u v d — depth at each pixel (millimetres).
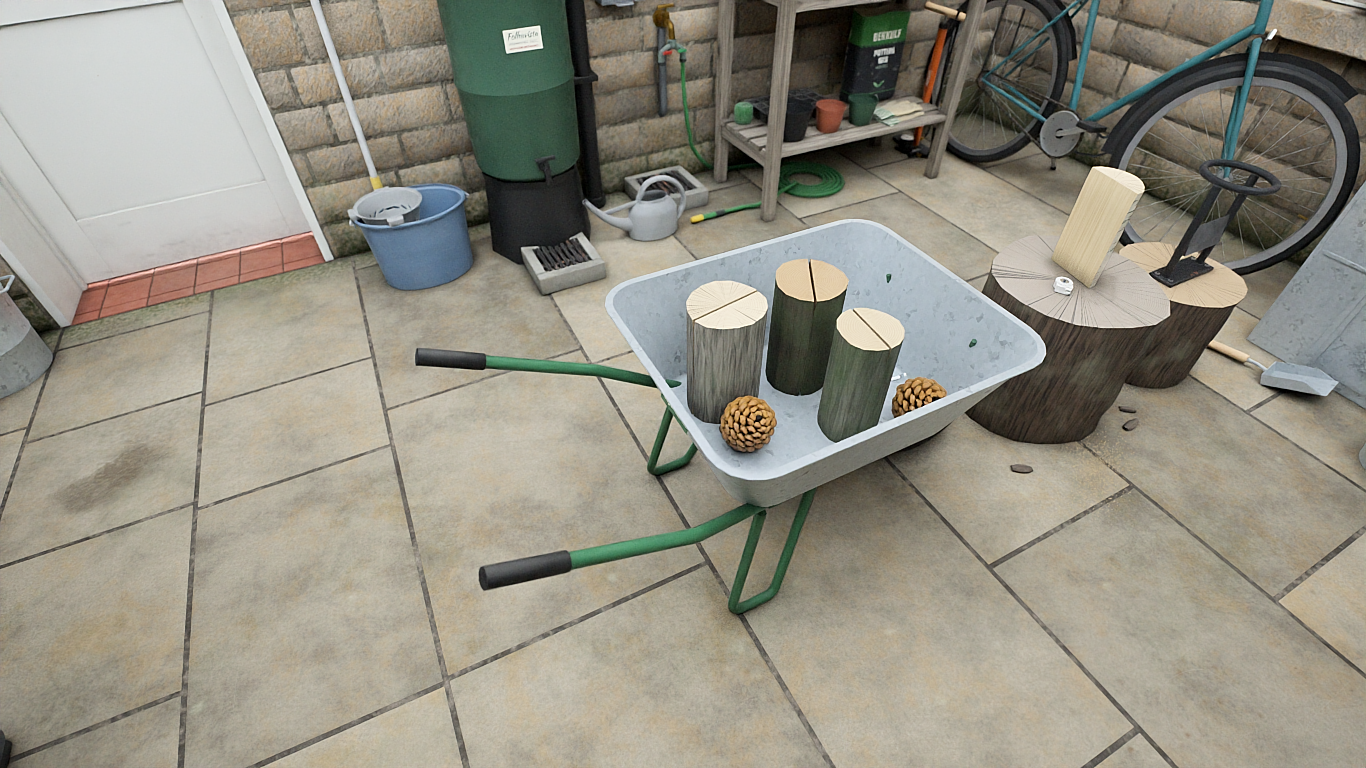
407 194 2172
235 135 2214
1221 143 2418
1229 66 1992
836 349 1146
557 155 2111
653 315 1323
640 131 2621
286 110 2013
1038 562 1436
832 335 1275
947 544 1474
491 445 1706
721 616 1351
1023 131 2634
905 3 2654
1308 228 2026
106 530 1514
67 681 1247
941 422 1196
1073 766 1133
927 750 1158
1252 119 2305
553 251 2274
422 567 1443
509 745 1168
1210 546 1463
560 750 1163
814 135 2505
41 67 1866
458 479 1622
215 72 2066
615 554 924
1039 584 1397
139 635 1319
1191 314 1662
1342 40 1942
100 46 1901
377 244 2093
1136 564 1428
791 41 2097
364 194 2280
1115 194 1401
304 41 1921
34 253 2022
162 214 2248
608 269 2313
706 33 2478
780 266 1272
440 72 2144
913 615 1350
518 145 2031
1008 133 3205
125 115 2035
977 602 1369
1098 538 1480
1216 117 2404
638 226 2410
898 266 1393
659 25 2373
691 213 2611
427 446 1705
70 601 1375
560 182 2209
